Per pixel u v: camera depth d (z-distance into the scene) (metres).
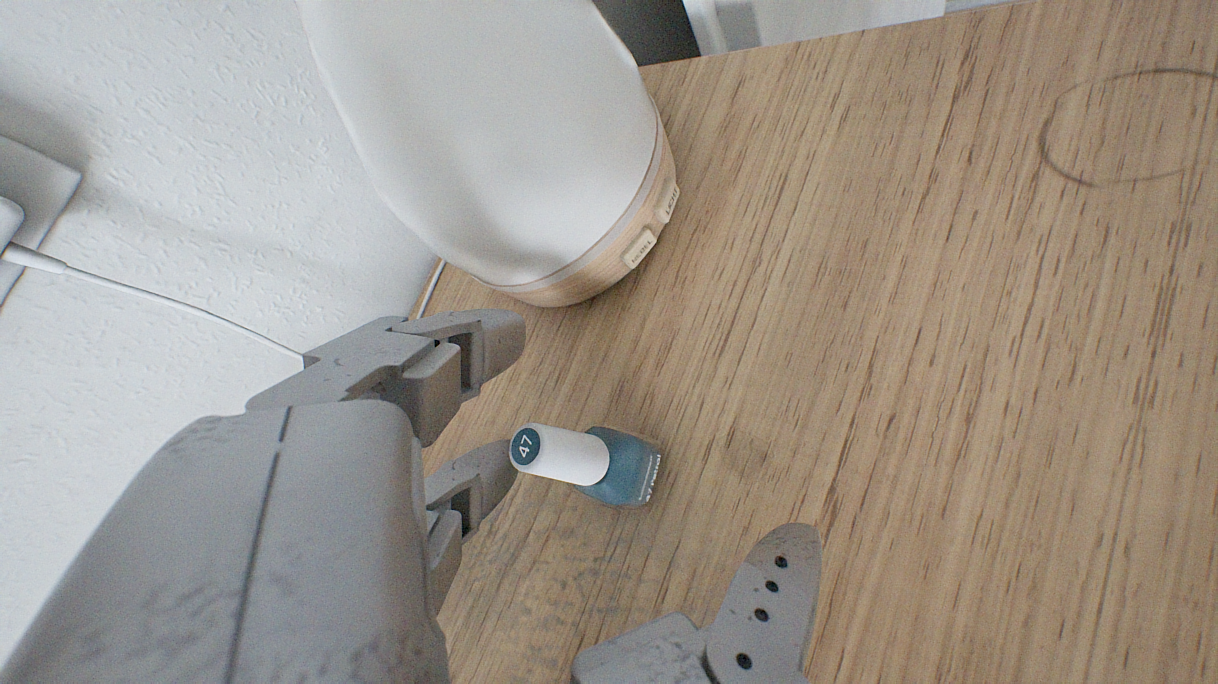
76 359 0.208
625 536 0.180
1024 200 0.150
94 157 0.198
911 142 0.176
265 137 0.243
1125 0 0.156
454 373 0.113
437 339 0.120
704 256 0.207
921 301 0.156
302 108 0.253
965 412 0.139
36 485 0.207
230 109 0.229
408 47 0.133
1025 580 0.121
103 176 0.201
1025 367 0.136
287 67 0.244
